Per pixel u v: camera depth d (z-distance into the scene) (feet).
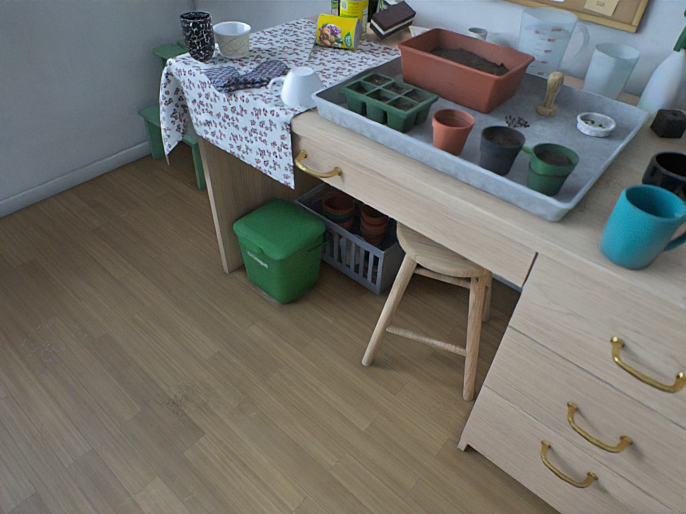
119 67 6.341
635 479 2.808
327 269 5.600
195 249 5.759
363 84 3.209
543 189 2.567
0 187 5.907
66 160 6.378
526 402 3.098
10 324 4.836
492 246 2.626
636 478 2.799
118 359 4.586
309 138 3.135
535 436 3.214
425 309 5.208
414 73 3.467
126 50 6.308
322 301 5.232
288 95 3.236
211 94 3.600
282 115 3.192
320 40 4.025
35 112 5.815
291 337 4.860
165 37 6.636
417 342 4.878
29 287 5.209
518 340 2.861
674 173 2.398
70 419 4.126
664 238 2.065
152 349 4.686
